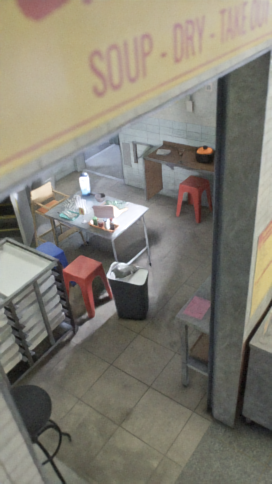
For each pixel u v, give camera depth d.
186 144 5.115
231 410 2.828
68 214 4.089
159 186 5.576
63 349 3.662
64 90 0.630
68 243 5.004
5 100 0.551
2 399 0.852
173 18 0.803
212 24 0.929
